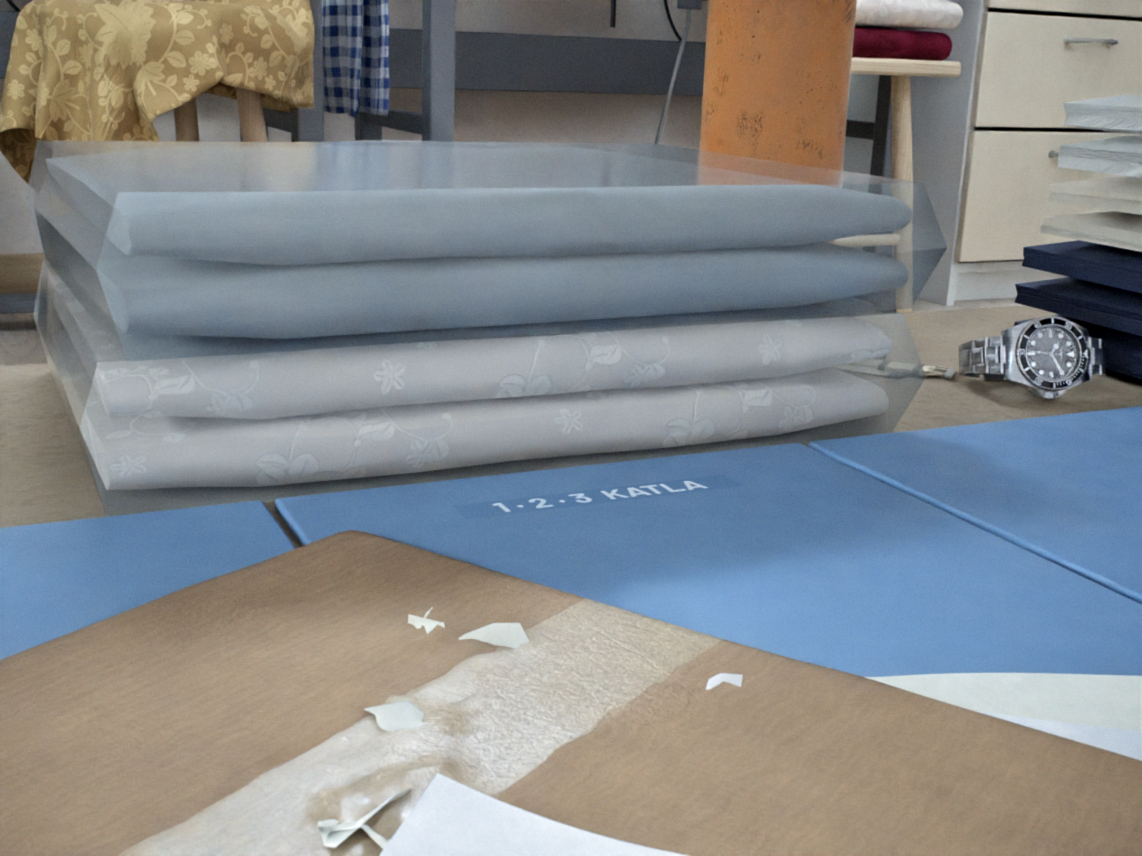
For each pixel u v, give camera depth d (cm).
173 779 30.1
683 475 54.9
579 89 246.3
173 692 34.1
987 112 239.1
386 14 191.4
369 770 30.8
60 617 39.3
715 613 41.4
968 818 29.6
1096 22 244.5
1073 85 246.1
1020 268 256.0
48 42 158.2
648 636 38.5
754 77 119.3
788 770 31.3
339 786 30.1
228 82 163.8
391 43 229.2
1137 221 79.6
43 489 51.8
